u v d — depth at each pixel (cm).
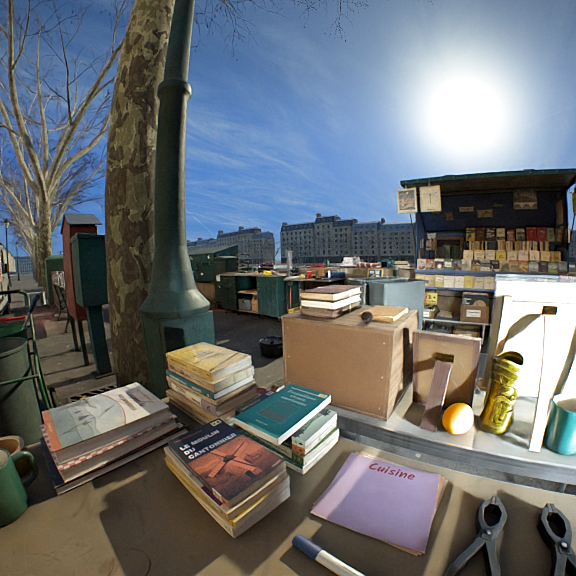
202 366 55.6
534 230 283.4
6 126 579.7
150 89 153.2
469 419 43.7
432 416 49.5
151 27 142.8
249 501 29.5
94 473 35.5
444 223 363.1
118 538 24.9
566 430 31.8
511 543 20.7
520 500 26.5
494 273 278.4
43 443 38.7
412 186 307.2
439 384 50.9
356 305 76.2
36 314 531.2
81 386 202.6
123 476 37.0
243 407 51.9
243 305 505.3
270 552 25.7
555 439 33.4
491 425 43.0
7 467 24.0
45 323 440.0
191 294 113.8
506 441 40.2
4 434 80.4
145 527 27.6
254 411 47.7
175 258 110.6
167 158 105.4
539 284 40.6
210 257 618.6
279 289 448.0
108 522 27.1
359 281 224.1
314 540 27.4
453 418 44.9
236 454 36.7
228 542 27.0
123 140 150.4
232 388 56.7
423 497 31.9
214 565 23.3
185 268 114.0
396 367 56.5
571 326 38.6
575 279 213.4
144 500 32.6
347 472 39.9
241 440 40.3
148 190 162.2
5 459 26.4
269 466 34.1
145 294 165.9
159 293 108.2
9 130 590.6
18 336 118.9
